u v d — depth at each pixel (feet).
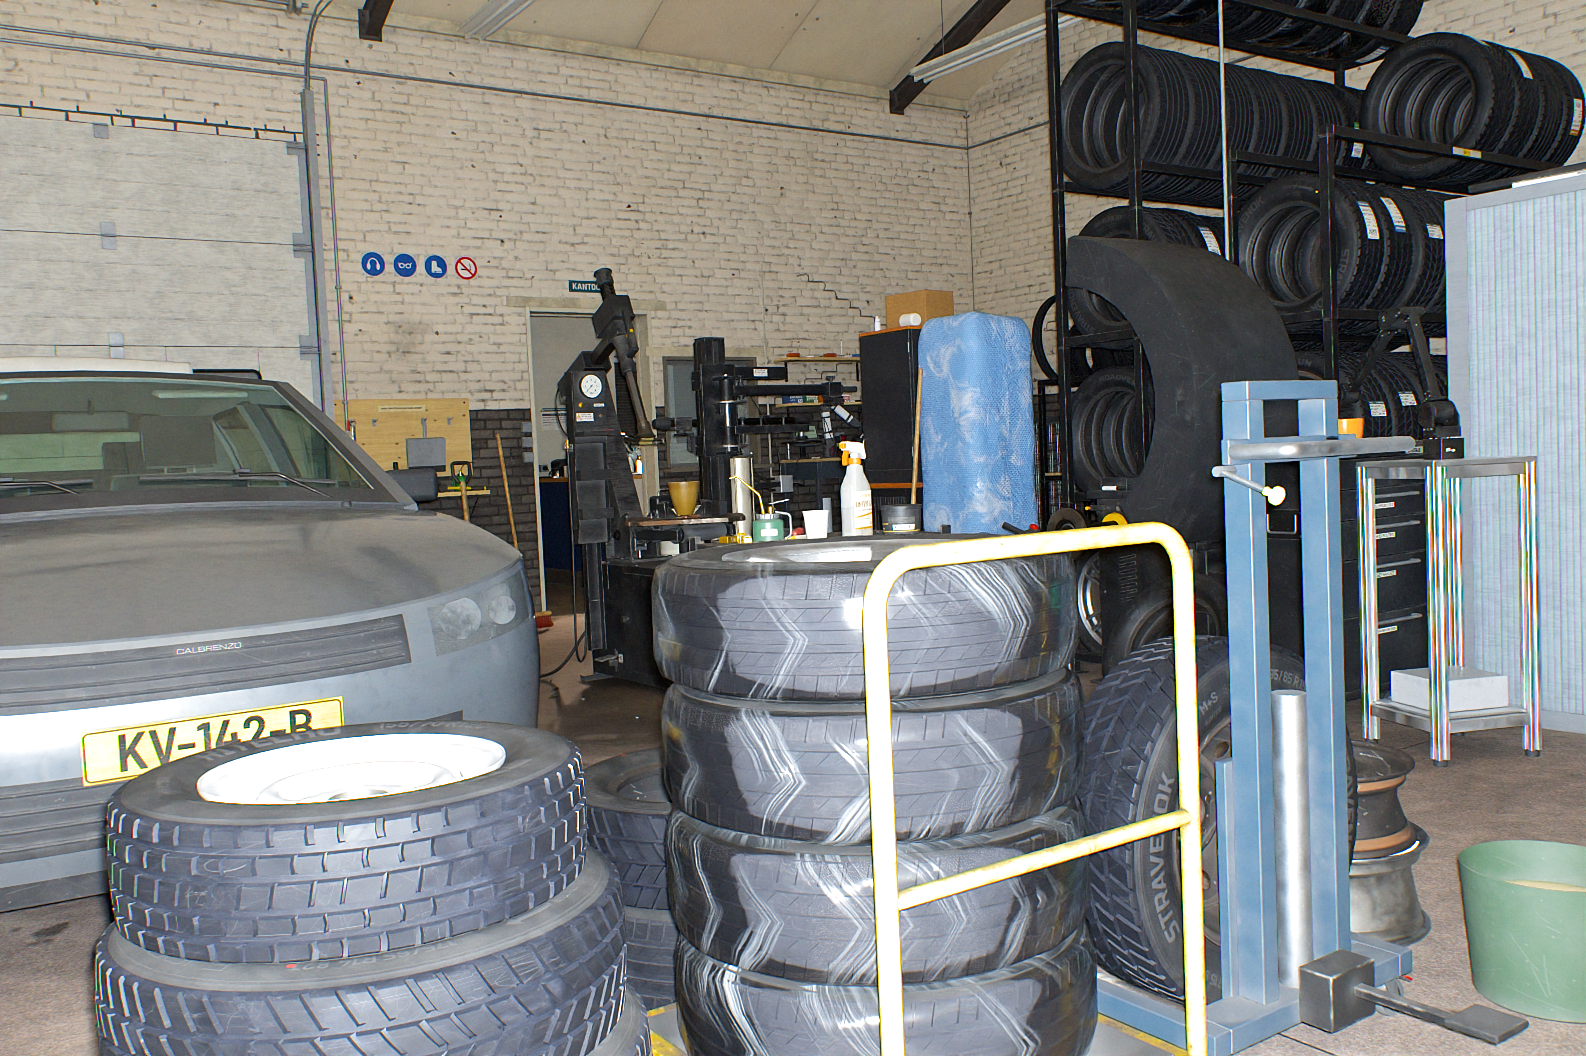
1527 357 14.589
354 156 26.571
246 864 4.150
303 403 14.789
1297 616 14.791
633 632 19.759
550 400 40.714
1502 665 15.062
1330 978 6.754
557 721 17.707
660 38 29.914
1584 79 22.958
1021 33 28.021
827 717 5.513
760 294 32.158
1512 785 12.434
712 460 21.886
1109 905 6.895
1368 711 14.237
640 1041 4.988
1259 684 6.793
